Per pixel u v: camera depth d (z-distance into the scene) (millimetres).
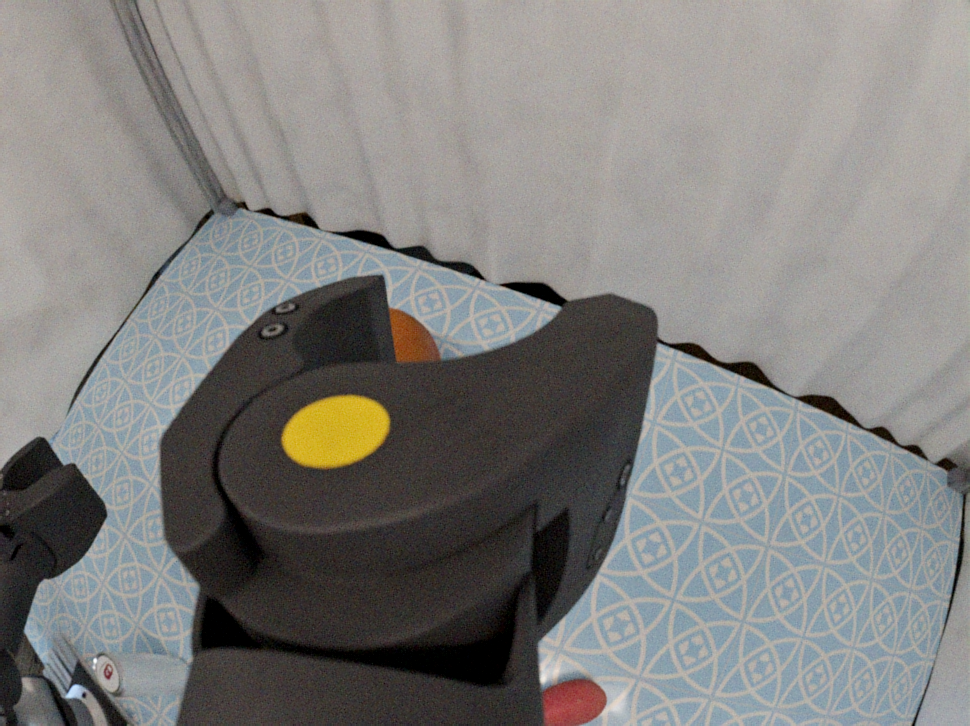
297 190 756
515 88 413
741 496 504
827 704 341
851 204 329
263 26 431
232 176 759
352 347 139
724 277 491
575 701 368
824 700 346
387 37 412
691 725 372
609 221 492
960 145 188
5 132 337
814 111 279
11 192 398
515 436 72
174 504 59
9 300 462
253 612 58
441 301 679
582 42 342
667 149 390
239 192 831
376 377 88
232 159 717
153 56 514
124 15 411
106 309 678
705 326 577
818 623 405
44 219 485
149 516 535
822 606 415
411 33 395
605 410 83
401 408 79
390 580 64
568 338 100
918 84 191
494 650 76
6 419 496
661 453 544
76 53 392
